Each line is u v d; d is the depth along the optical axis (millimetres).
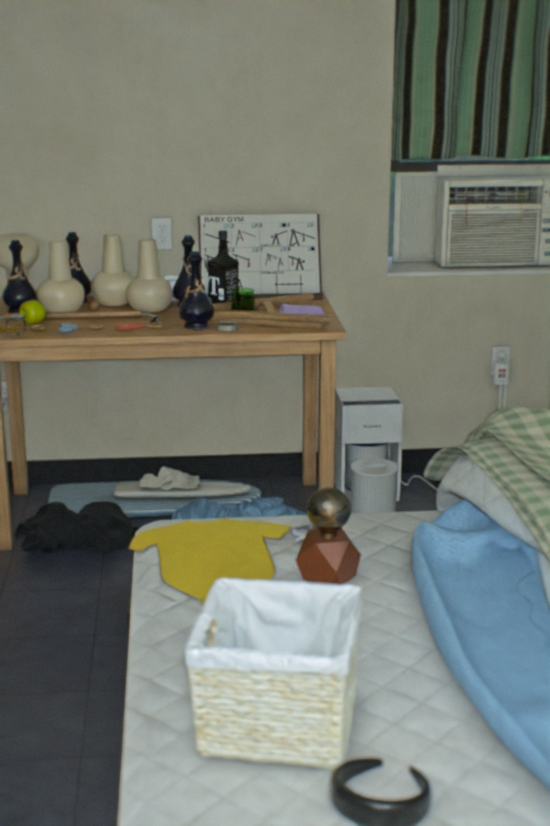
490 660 2255
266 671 1900
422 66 4364
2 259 4188
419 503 4482
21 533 4180
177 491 4432
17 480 4544
